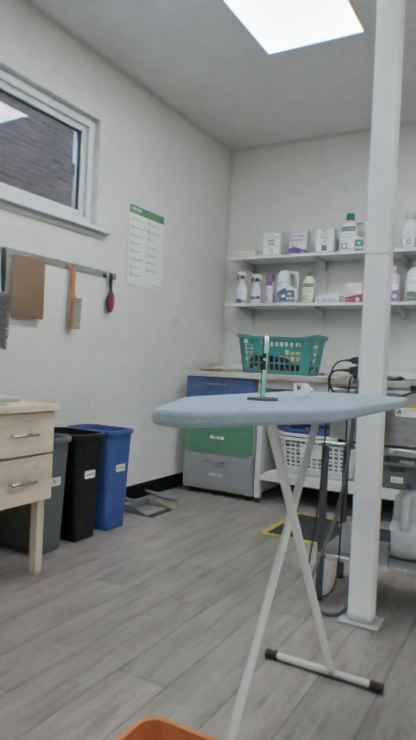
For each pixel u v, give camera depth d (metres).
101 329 3.673
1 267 2.934
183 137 4.385
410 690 1.782
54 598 2.337
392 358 4.355
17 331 3.087
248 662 1.442
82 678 1.765
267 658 1.938
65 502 3.058
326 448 2.427
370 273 2.224
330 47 3.342
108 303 3.656
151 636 2.054
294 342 4.028
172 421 1.015
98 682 1.747
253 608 2.329
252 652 1.452
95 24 3.220
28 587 2.434
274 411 1.125
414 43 3.261
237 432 4.171
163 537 3.206
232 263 5.028
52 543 2.899
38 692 1.681
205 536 3.260
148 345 4.118
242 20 3.115
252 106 4.158
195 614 2.249
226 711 1.632
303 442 4.097
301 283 4.716
